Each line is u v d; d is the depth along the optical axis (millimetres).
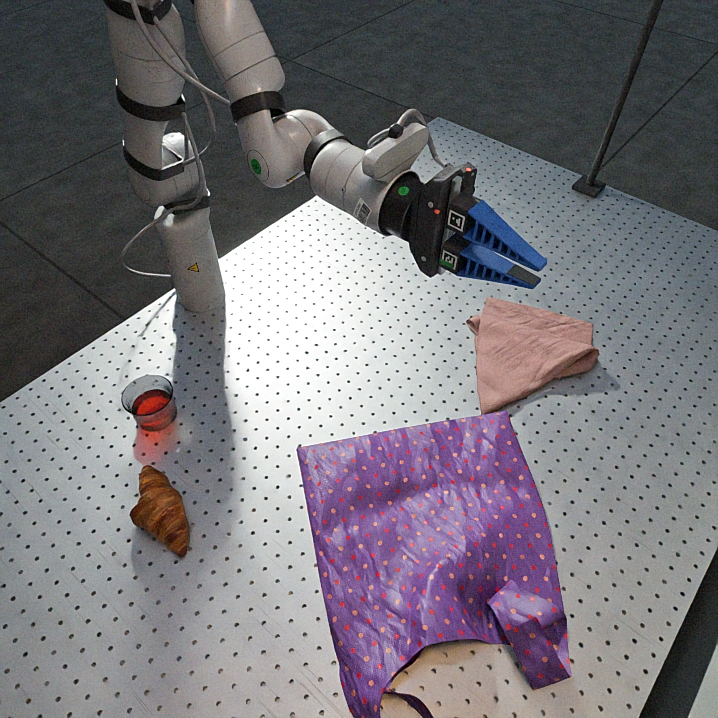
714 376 1027
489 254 587
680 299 1150
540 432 950
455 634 699
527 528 832
